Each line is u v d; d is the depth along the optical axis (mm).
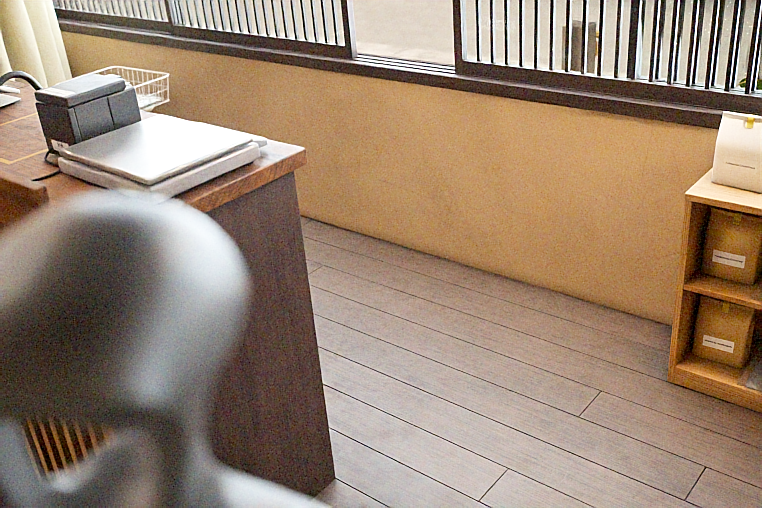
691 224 2094
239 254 1628
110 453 407
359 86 2990
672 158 2336
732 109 2201
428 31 6405
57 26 3919
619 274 2608
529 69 2544
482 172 2791
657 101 2318
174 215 357
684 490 1953
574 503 1943
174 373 314
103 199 355
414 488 2028
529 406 2272
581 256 2673
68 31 4073
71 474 392
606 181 2502
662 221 2437
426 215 3039
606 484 1990
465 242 2970
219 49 3395
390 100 2922
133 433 325
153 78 3786
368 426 2249
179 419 321
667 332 2535
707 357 2302
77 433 1586
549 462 2072
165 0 3541
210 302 342
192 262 341
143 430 322
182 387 318
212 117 3623
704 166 2286
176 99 3739
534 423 2207
